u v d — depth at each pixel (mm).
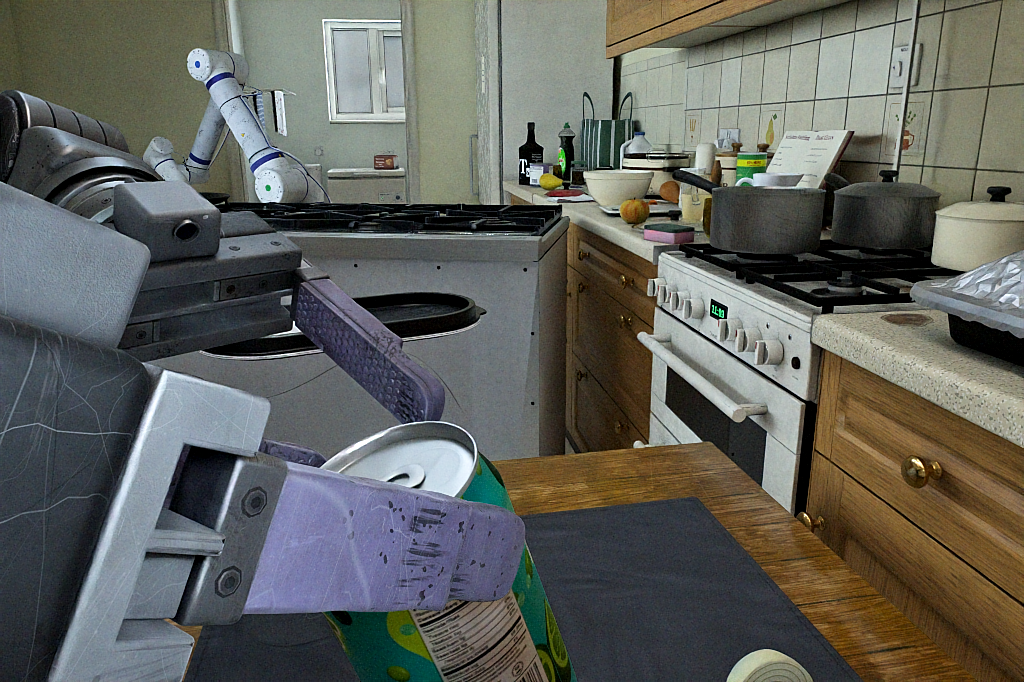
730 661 603
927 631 808
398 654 212
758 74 2274
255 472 121
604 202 2307
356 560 146
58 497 91
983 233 1101
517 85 3573
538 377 1664
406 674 215
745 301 1156
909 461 771
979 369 736
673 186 2437
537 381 1667
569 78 3602
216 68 3237
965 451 735
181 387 103
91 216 327
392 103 6553
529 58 3549
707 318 1307
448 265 1632
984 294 743
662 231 1577
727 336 1177
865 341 856
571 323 2419
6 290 119
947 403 728
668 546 770
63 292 126
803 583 707
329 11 6151
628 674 589
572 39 3557
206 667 601
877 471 875
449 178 4275
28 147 361
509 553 199
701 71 2688
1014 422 649
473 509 185
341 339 337
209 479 121
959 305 752
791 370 1032
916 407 802
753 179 1636
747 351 1121
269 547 127
